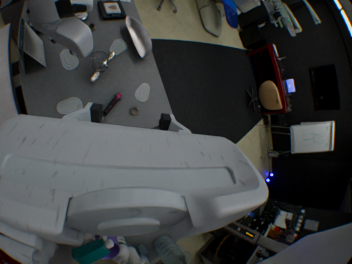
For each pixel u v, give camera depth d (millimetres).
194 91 1834
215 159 92
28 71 260
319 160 2453
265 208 2517
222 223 64
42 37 271
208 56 2058
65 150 59
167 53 1585
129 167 66
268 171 3734
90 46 245
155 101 509
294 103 2745
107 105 407
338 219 1080
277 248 967
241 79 2705
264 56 2920
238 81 2613
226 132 2264
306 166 2696
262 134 3347
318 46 1705
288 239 1049
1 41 232
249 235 1309
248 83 2918
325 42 1508
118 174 62
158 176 69
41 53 265
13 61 644
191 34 1853
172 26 1643
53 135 62
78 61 349
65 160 54
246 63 2952
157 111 513
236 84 2551
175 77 1647
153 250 499
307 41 1876
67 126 71
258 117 3192
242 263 1316
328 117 2075
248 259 1337
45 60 289
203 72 1962
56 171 50
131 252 382
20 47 160
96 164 60
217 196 54
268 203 2605
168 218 57
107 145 72
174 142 93
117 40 419
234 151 107
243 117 2665
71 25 185
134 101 460
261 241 1162
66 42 215
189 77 1787
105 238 214
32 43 212
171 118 141
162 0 1428
